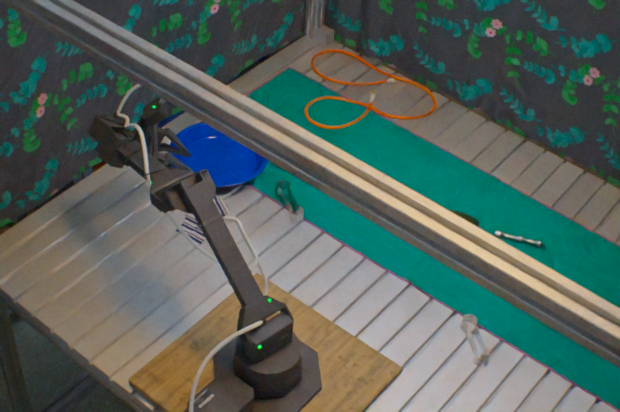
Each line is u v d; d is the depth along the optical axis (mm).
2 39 1904
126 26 2187
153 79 1312
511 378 1980
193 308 2057
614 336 1013
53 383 2926
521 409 1927
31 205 2220
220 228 1829
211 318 2015
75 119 2215
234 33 2543
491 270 1080
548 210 2351
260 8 2595
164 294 2075
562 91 2405
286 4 2670
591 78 2322
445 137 2522
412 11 2584
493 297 2136
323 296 2114
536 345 2046
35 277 2079
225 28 2499
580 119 2405
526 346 2042
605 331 1018
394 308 2095
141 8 2210
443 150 2482
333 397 1896
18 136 2077
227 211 2266
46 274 2089
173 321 2024
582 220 2335
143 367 1912
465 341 2058
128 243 2179
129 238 2184
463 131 2545
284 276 2138
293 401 1871
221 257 1816
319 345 1986
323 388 1909
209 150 2415
